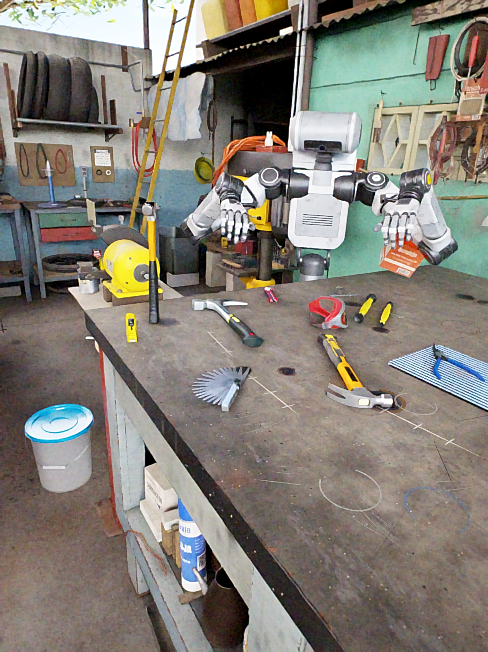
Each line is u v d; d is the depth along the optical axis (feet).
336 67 8.139
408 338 4.025
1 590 4.885
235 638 3.291
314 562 1.764
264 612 2.033
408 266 5.692
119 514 4.732
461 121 6.190
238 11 11.254
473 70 5.800
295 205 5.551
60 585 4.973
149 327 3.992
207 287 16.029
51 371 9.612
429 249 4.791
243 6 10.931
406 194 3.980
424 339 4.021
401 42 6.924
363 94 7.712
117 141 15.356
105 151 15.199
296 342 3.824
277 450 2.419
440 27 6.355
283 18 10.246
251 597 2.130
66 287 15.262
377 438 2.565
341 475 2.253
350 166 5.583
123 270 4.714
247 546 1.968
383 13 7.116
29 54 11.992
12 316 12.515
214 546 2.499
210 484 2.227
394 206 3.903
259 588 2.037
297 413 2.774
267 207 7.797
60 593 4.884
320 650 1.581
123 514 4.544
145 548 4.118
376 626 1.534
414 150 7.056
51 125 13.638
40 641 4.405
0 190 14.064
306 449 2.439
